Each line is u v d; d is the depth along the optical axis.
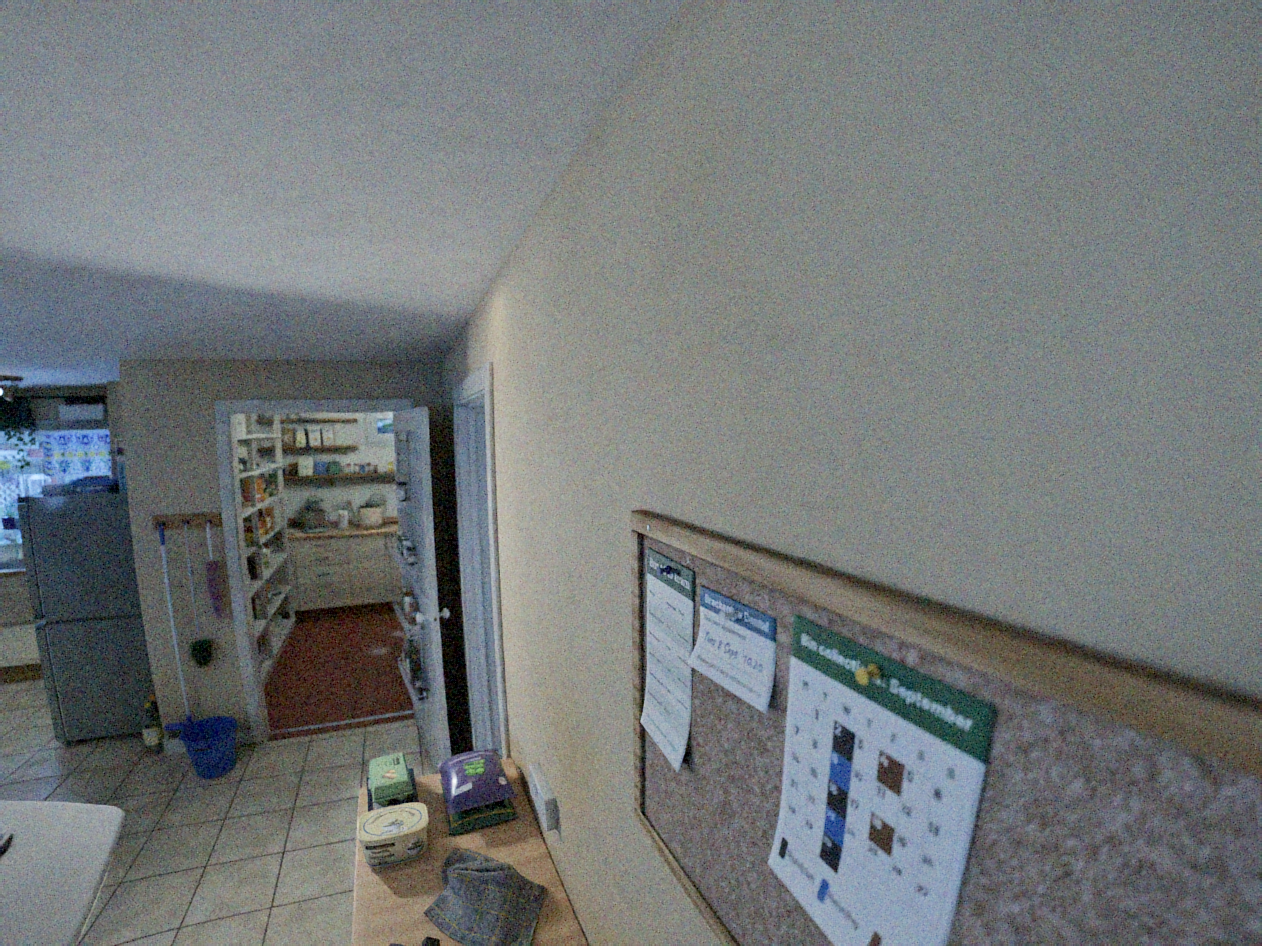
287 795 2.463
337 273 1.329
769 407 0.392
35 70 0.476
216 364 2.712
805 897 0.333
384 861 1.091
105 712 2.709
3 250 0.941
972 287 0.242
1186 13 0.151
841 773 0.316
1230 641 0.152
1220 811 0.145
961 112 0.235
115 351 2.244
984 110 0.224
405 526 2.980
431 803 1.328
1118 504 0.188
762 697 0.384
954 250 0.248
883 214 0.286
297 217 0.949
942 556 0.265
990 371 0.237
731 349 0.433
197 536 2.723
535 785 1.135
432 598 2.437
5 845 0.490
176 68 0.497
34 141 0.595
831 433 0.336
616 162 0.632
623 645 0.677
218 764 2.527
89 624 2.661
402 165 0.784
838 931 0.300
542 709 1.131
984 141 0.227
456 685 3.433
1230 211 0.147
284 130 0.650
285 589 4.623
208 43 0.468
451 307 1.788
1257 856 0.137
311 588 4.917
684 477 0.514
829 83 0.313
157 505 2.622
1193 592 0.163
